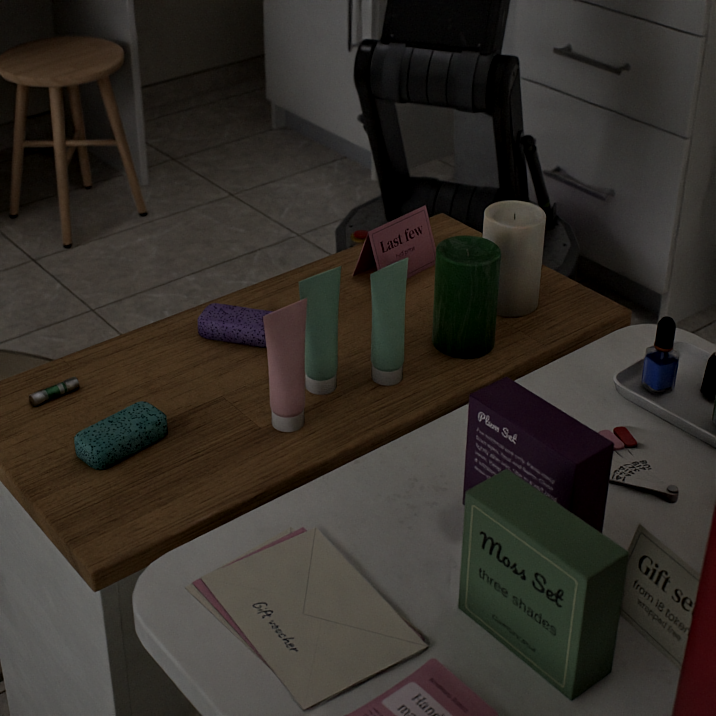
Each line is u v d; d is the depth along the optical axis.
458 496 1.108
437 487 1.120
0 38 3.521
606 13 2.573
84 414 1.248
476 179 3.198
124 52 3.290
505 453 1.025
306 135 3.733
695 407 1.214
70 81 2.952
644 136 2.589
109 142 3.184
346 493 1.115
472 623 0.973
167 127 3.822
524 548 0.892
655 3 2.464
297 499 1.110
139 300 2.898
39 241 3.171
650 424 1.196
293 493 1.117
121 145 3.180
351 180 3.454
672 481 1.120
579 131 2.736
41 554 1.174
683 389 1.241
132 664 1.127
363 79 2.252
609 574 0.863
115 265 3.050
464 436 1.186
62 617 1.180
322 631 0.965
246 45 4.106
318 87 3.502
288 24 3.529
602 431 1.181
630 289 2.836
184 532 1.095
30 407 1.261
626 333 1.341
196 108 3.956
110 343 1.364
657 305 2.783
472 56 2.169
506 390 1.045
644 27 2.504
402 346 1.268
